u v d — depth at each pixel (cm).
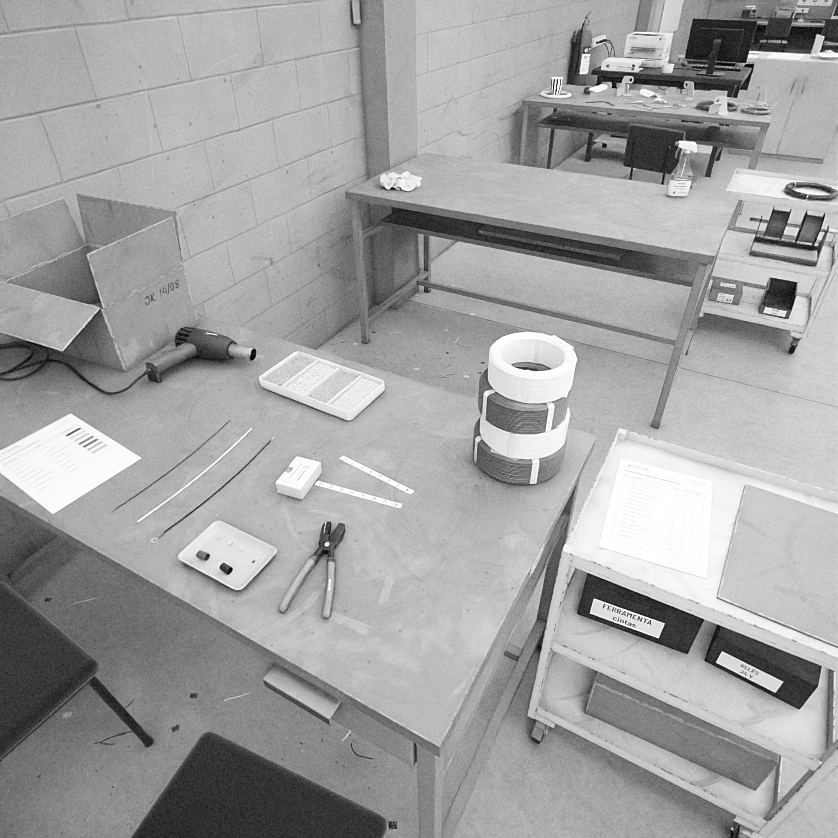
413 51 307.5
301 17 254.0
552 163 602.7
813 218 303.6
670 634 137.2
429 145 379.1
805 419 281.3
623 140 619.7
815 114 594.0
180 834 110.6
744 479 139.5
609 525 128.6
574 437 140.6
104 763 164.5
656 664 136.8
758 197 294.0
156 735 170.3
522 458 123.5
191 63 214.8
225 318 267.0
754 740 123.4
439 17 346.1
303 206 290.8
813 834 149.4
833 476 250.8
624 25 683.5
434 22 343.1
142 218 173.0
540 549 115.2
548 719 159.2
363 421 146.3
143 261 160.0
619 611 140.2
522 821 152.5
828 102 584.1
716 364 319.4
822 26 1031.7
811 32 1093.9
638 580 114.7
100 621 199.8
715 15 1157.5
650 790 157.7
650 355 327.2
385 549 114.8
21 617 147.5
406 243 359.9
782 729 125.0
